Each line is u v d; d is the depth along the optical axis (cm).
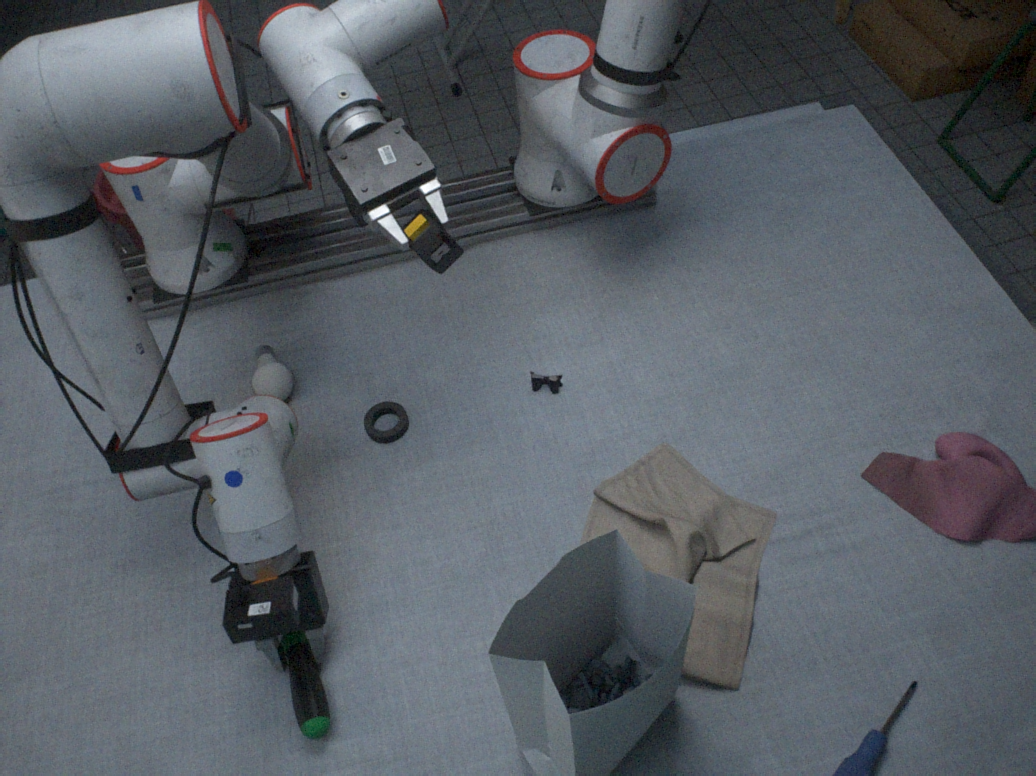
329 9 88.0
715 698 90.2
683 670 90.2
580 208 133.9
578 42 118.8
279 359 123.0
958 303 119.0
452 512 106.0
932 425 107.7
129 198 113.7
